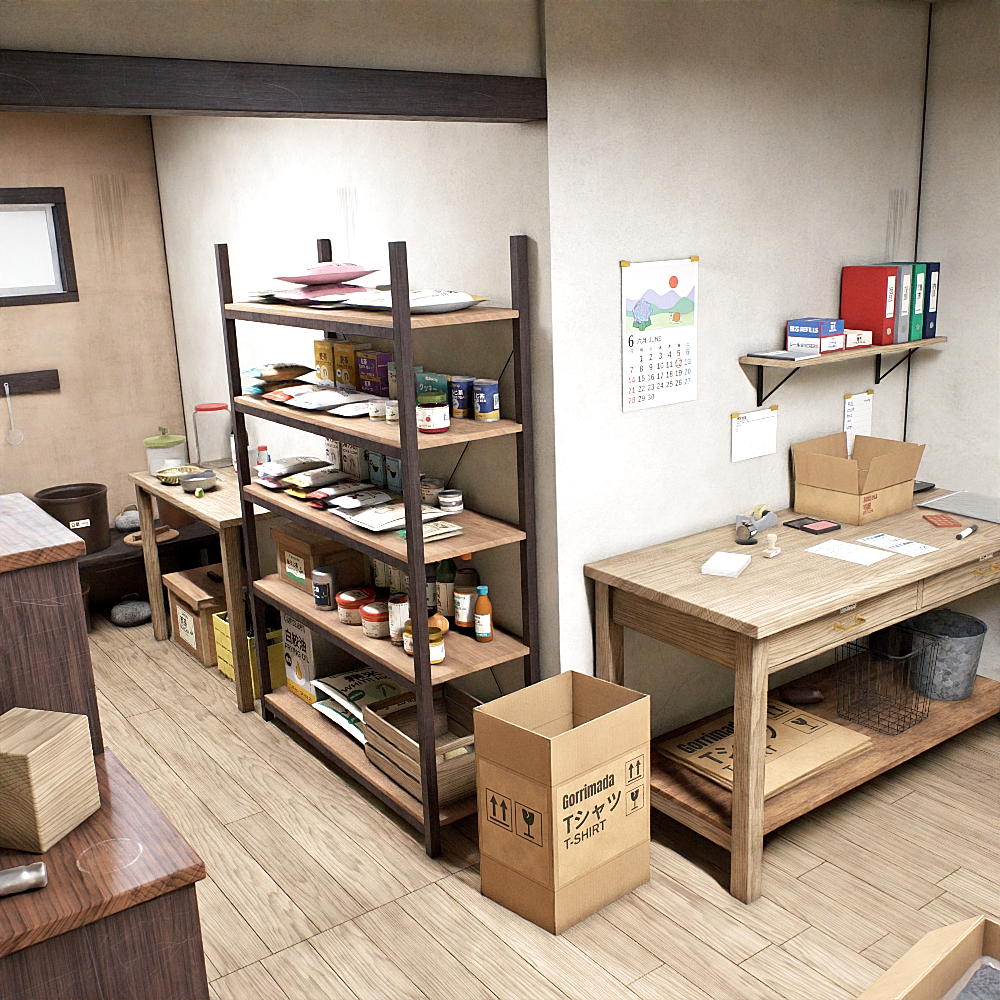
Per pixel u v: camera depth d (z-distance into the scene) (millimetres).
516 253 2938
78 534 4859
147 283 5221
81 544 1556
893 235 3730
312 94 2402
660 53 2971
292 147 3975
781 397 3542
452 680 3726
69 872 1342
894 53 3552
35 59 2065
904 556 3114
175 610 4827
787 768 3152
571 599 3160
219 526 3935
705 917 2853
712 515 3452
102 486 5044
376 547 3094
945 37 3593
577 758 2731
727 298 3307
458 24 2614
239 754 3835
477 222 3125
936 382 3847
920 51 3628
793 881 2991
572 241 2914
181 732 4021
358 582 3824
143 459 5372
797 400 3593
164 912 1347
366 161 3566
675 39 2993
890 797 3394
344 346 3699
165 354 5338
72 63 2105
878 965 2649
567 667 3202
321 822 3378
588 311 2993
